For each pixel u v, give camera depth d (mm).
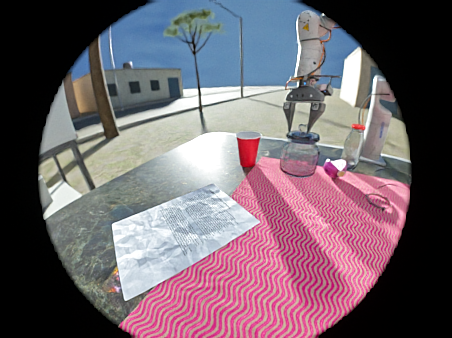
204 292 241
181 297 234
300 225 352
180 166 642
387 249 266
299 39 425
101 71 3438
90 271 264
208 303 226
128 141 3710
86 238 335
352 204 397
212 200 445
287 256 289
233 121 5006
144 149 3135
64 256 283
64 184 1606
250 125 4447
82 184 2051
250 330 191
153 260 293
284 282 247
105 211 419
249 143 552
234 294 237
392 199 395
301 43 424
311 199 427
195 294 238
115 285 247
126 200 461
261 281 252
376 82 488
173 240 334
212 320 205
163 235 346
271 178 530
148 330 188
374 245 283
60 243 313
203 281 257
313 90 439
